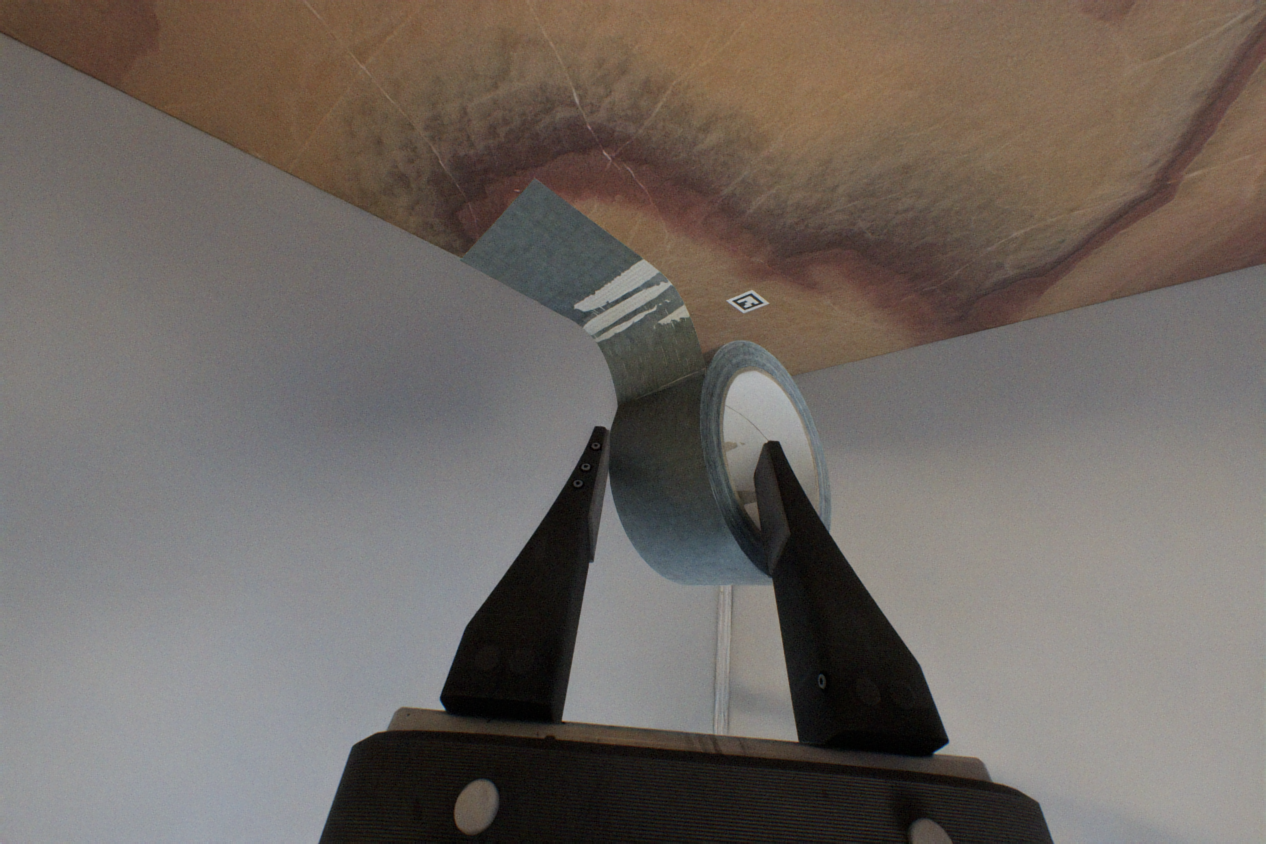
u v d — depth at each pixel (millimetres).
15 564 358
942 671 645
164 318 438
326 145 484
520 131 446
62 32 392
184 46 394
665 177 484
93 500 390
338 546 504
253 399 474
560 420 731
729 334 810
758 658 850
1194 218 474
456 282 647
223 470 449
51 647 364
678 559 138
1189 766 474
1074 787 527
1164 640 508
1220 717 468
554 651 83
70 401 390
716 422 129
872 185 471
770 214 522
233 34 380
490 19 352
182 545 422
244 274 485
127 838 374
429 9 349
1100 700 530
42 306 388
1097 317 624
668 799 62
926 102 383
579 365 776
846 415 850
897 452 767
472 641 82
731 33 346
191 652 415
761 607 873
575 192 516
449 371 620
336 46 382
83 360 399
